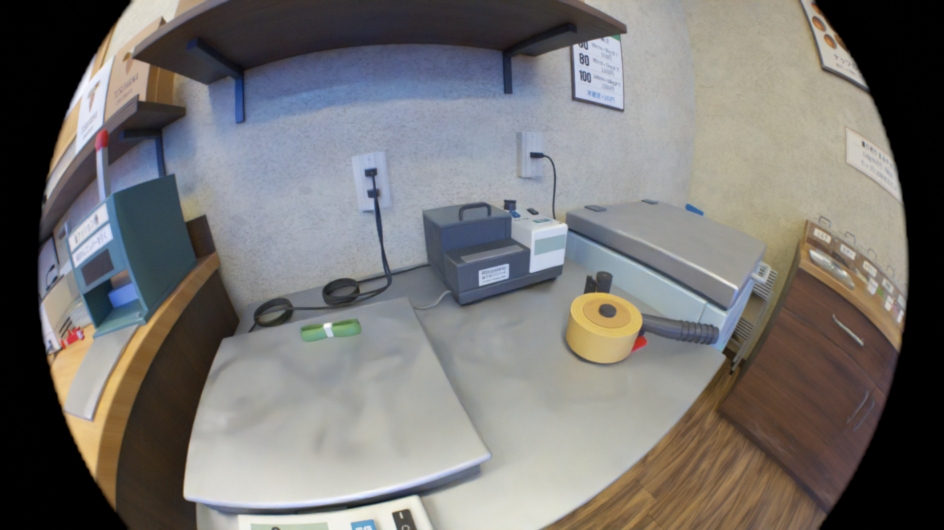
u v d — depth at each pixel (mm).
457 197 643
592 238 652
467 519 176
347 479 167
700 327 321
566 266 627
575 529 526
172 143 278
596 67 625
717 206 1006
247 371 264
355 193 538
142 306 180
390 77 460
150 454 82
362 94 454
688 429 755
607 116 726
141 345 146
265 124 388
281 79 361
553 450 240
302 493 144
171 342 225
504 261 487
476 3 277
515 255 492
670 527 414
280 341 326
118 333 133
